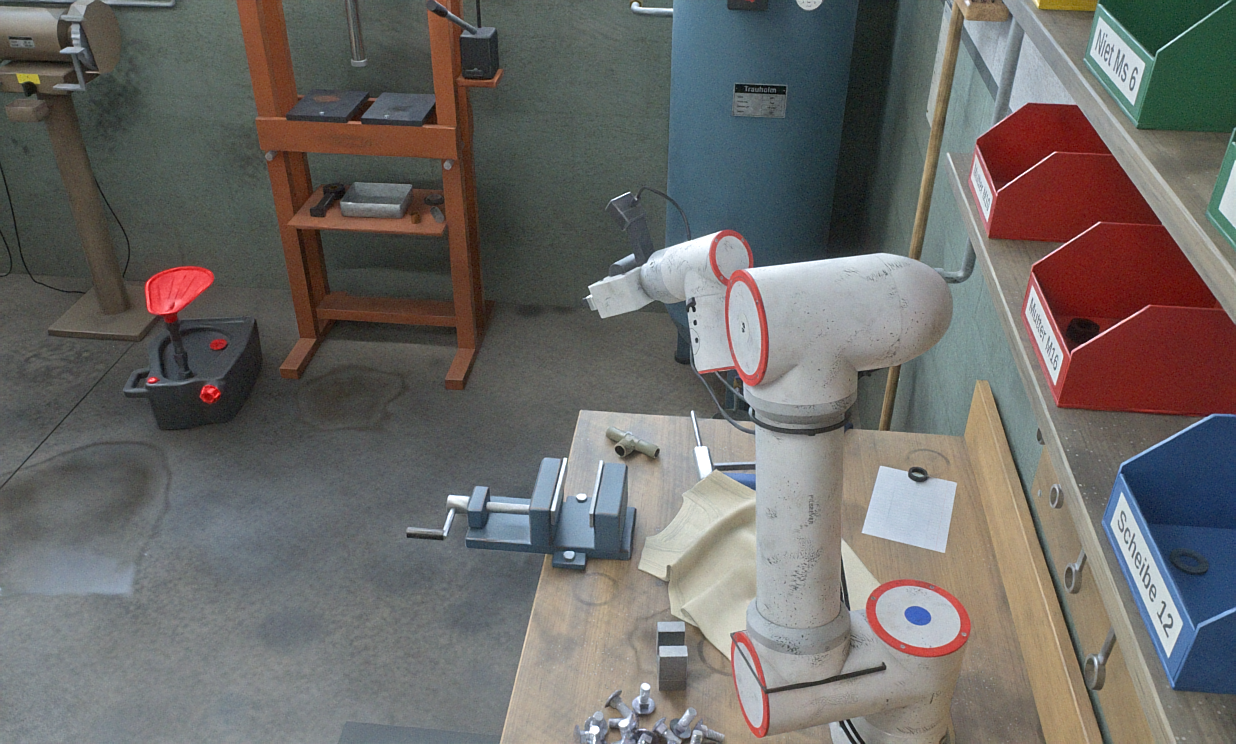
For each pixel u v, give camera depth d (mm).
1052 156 1084
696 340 1446
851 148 3533
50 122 3453
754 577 1551
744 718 1372
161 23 3543
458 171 3299
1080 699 1254
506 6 3394
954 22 2066
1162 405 870
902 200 2867
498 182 3732
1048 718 1340
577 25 3404
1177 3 839
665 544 1634
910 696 1200
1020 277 1069
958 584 1575
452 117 3204
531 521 1568
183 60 3606
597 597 1546
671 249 1492
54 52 3294
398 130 3219
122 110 3731
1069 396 875
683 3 2820
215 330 3525
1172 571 718
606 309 1580
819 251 3173
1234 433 710
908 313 1035
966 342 2031
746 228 3019
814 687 1159
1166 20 847
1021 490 1569
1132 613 692
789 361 1023
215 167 3815
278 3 3223
